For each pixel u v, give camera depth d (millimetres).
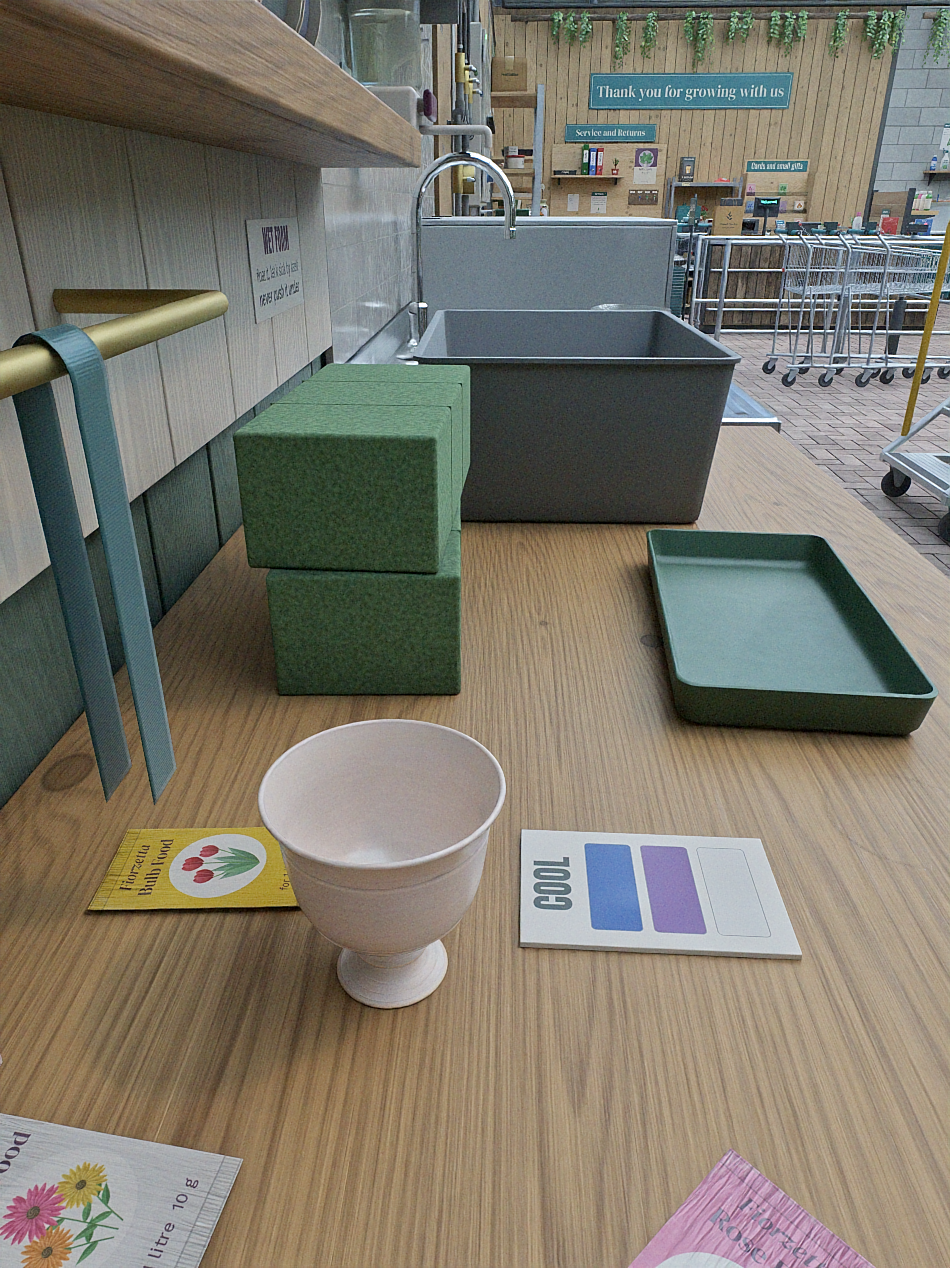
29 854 396
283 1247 247
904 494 3934
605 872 381
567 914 358
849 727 480
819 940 350
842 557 731
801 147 11592
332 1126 279
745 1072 296
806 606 631
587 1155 270
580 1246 247
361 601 495
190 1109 284
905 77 11197
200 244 645
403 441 457
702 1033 310
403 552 485
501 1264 243
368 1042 307
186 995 325
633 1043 307
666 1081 293
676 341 951
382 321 1610
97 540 536
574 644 585
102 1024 314
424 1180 263
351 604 496
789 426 5145
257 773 452
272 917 361
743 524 806
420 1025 313
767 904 363
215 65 316
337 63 1153
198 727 492
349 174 1254
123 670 552
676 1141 275
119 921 359
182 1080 294
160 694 346
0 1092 290
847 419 5313
